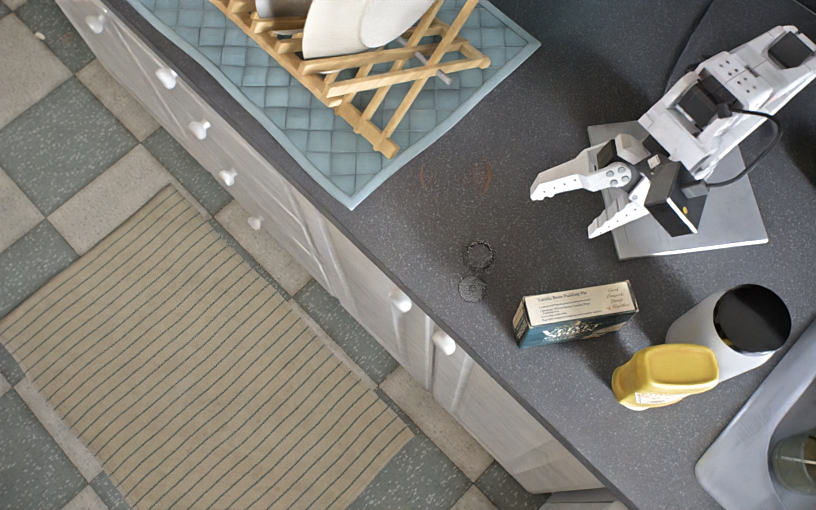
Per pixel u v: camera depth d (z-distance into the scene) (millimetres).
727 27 919
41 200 1852
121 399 1661
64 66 1997
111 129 1923
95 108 1947
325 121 873
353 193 837
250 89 890
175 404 1656
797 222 822
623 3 935
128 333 1718
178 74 942
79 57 2006
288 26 713
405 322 1112
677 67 899
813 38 911
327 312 1734
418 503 1576
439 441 1622
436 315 791
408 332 1161
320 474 1595
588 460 734
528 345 761
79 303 1745
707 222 815
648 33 917
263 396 1659
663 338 777
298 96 886
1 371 1695
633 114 876
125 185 1863
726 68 580
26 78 1985
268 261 1782
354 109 854
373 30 683
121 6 946
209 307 1737
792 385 755
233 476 1598
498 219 829
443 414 1643
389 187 846
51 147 1906
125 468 1604
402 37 833
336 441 1620
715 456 729
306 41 642
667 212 540
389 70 900
